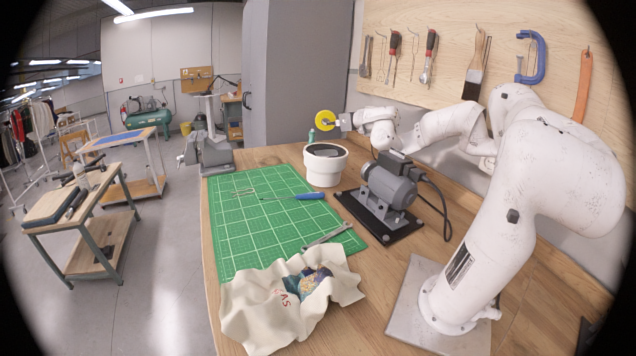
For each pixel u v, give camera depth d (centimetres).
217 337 21.9
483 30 34.8
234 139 319.3
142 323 77.1
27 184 149.6
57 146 339.0
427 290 28.8
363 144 97.6
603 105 13.6
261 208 50.0
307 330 23.6
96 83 792.0
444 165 64.8
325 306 23.7
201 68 371.0
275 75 86.1
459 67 48.4
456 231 45.4
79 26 526.3
